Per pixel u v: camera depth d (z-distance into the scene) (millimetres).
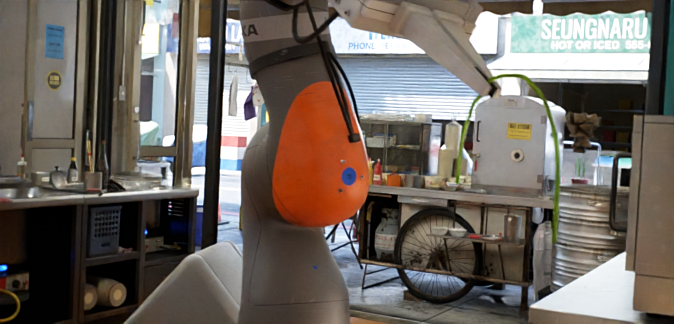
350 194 1184
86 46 6284
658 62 3347
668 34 3346
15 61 6376
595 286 1943
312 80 1190
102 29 6439
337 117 1187
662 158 1598
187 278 2082
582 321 1626
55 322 4107
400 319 5193
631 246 1629
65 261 4264
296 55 1186
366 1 686
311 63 1196
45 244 4336
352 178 1180
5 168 6357
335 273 1268
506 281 5430
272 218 1267
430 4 721
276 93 1189
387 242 6053
